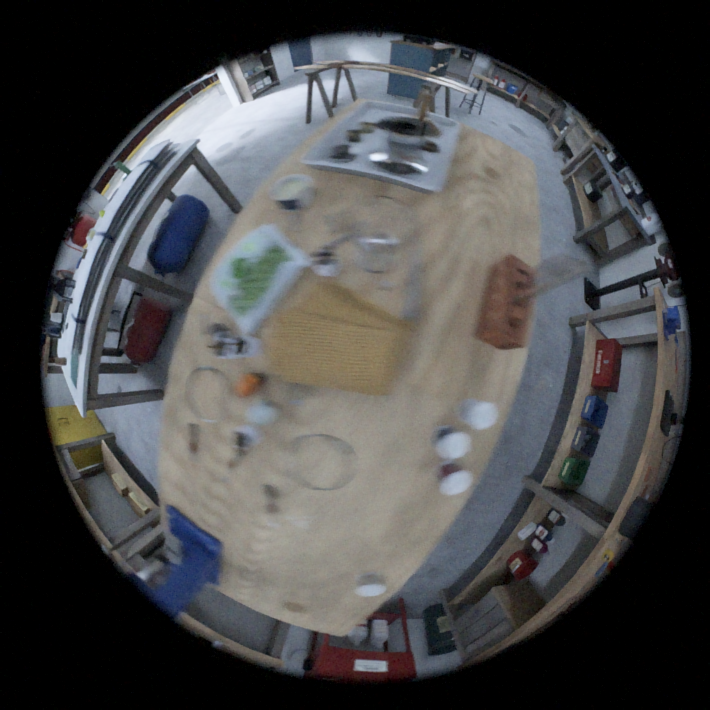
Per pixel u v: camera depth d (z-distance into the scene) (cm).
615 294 106.6
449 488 27.9
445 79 64.5
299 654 49.0
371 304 33.9
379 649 67.9
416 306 32.6
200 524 31.8
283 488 32.8
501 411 33.5
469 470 33.0
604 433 93.8
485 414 28.6
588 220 109.8
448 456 28.2
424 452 33.2
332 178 35.9
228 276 30.6
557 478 97.9
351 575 31.5
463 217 35.5
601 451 90.0
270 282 31.4
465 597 91.9
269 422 31.1
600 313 90.7
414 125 25.0
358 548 32.1
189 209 98.5
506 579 92.4
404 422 33.5
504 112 145.9
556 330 125.5
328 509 32.6
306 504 32.6
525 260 35.1
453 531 117.7
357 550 32.0
